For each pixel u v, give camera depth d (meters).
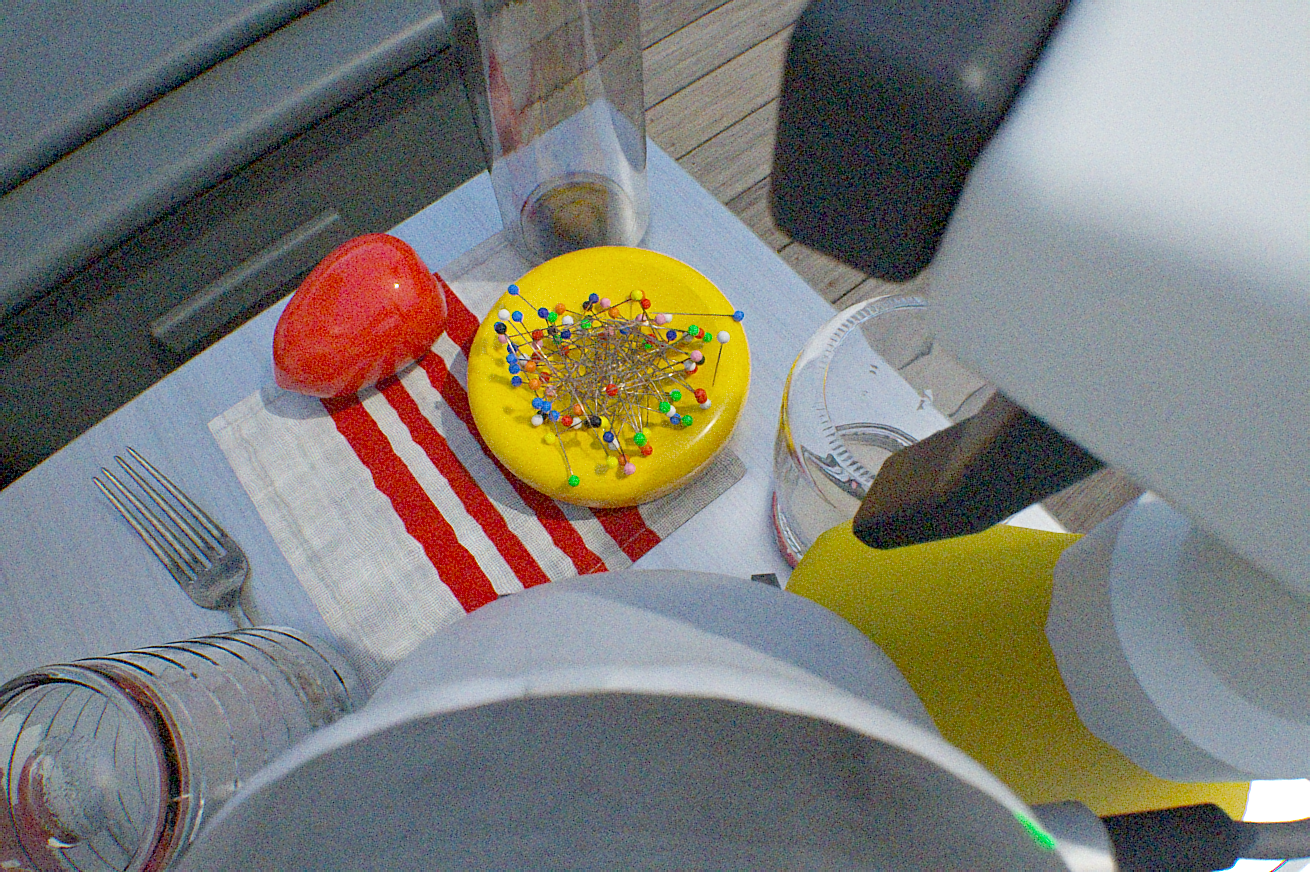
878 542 0.101
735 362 0.284
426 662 0.087
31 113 0.413
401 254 0.289
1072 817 0.076
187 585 0.292
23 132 0.408
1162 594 0.075
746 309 0.330
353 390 0.301
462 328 0.331
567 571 0.289
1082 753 0.098
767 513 0.295
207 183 0.437
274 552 0.298
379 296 0.282
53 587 0.297
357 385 0.298
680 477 0.275
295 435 0.316
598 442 0.277
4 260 0.401
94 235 0.414
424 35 0.457
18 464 0.533
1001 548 0.115
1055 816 0.076
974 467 0.073
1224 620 0.067
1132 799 0.102
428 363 0.326
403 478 0.306
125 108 0.428
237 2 0.437
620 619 0.083
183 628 0.289
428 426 0.314
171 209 0.435
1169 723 0.073
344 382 0.293
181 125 0.431
